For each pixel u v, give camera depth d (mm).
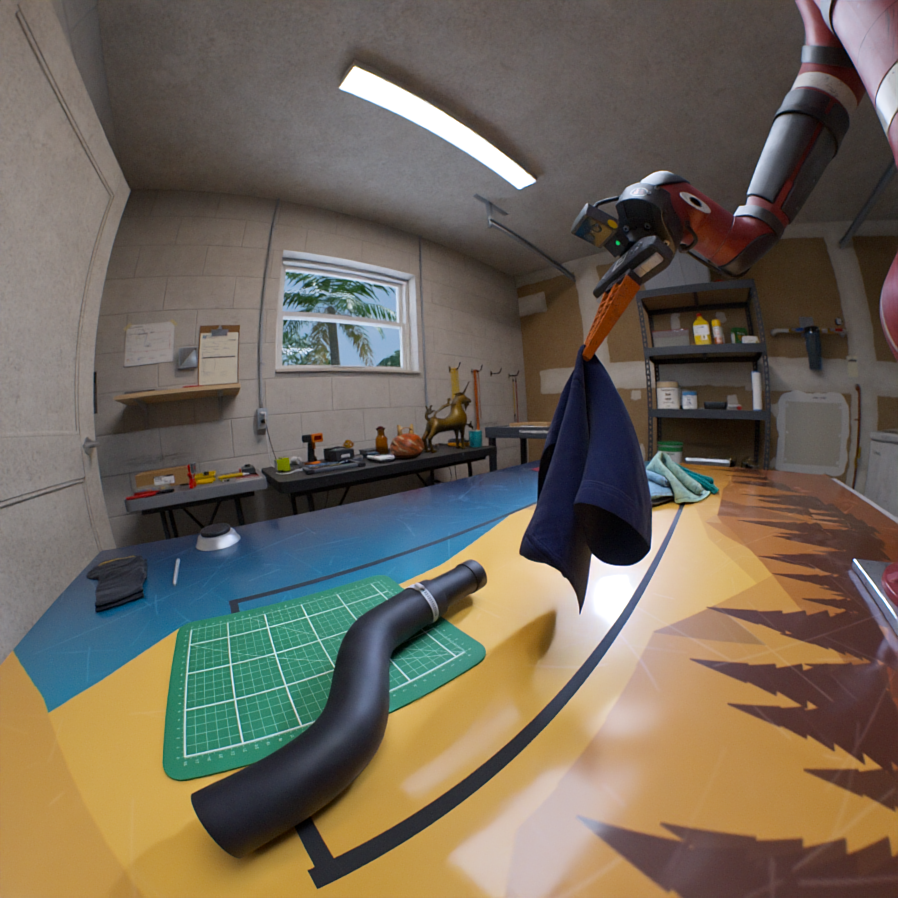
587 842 59
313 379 1598
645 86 455
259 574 386
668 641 206
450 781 113
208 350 1155
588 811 78
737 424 1597
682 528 451
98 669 113
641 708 144
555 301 2600
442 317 2224
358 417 1819
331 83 529
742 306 1375
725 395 1641
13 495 191
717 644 176
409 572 417
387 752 135
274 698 167
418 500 814
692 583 285
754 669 128
